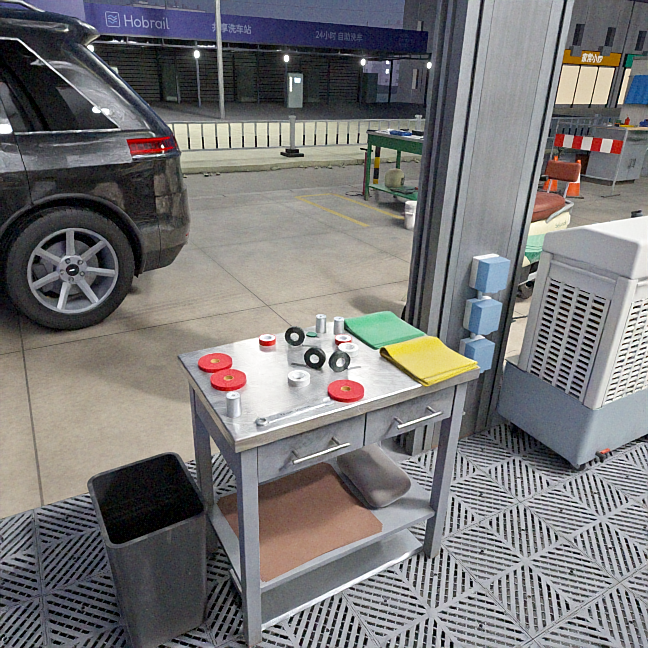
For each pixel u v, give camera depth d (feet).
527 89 5.869
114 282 10.816
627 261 5.807
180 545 4.447
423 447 7.357
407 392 4.453
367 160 22.261
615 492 6.801
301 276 13.909
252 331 10.824
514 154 6.143
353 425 4.398
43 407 8.184
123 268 10.825
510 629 5.160
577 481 6.977
